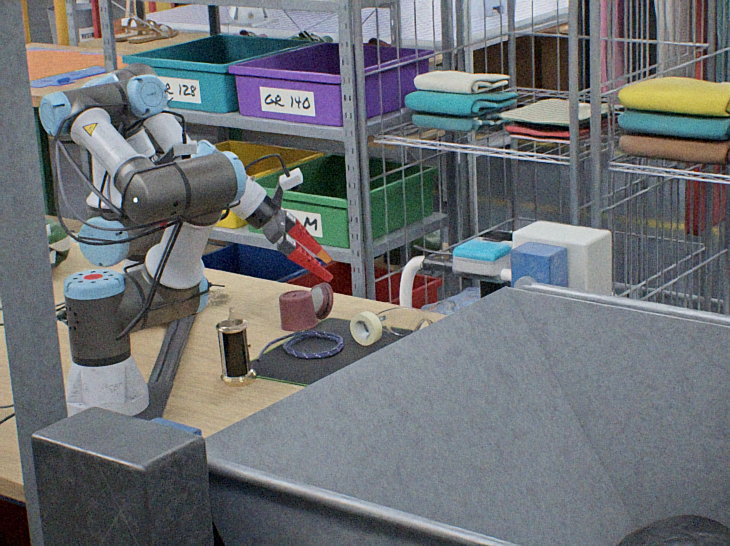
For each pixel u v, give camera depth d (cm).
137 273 241.0
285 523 202.2
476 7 727.9
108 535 192.9
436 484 240.9
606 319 261.0
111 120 236.6
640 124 398.8
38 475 198.3
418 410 244.7
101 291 233.5
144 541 189.0
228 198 228.8
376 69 458.6
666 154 397.0
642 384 260.1
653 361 257.7
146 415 238.8
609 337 261.6
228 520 208.7
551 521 254.9
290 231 276.0
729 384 250.3
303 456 225.4
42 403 207.6
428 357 251.0
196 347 277.2
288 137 582.1
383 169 456.4
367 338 273.1
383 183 503.7
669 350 255.3
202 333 284.1
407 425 241.8
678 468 260.2
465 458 247.4
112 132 229.0
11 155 197.5
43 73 558.7
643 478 264.9
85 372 237.0
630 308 258.0
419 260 354.1
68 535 197.8
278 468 221.5
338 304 295.8
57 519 198.3
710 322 249.8
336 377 235.9
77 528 196.3
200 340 280.6
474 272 343.6
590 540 259.4
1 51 194.0
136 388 240.3
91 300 233.5
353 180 450.3
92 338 235.3
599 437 268.2
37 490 199.4
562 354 268.2
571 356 267.2
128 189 221.1
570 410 269.3
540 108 437.9
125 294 237.1
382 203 472.0
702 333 250.8
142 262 244.4
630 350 259.8
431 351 252.1
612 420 265.6
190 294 241.6
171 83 488.3
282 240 265.6
